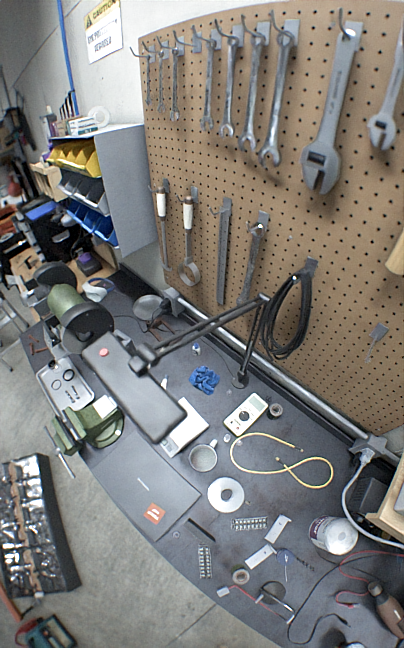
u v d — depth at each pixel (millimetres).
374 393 505
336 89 209
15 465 1194
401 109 184
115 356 329
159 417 276
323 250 412
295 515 585
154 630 711
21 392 1691
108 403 719
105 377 307
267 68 256
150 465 664
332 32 163
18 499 1051
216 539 544
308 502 608
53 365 882
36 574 756
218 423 788
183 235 695
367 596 372
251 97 293
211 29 244
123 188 606
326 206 357
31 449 1401
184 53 307
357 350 481
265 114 318
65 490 1255
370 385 502
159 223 746
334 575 441
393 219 287
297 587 431
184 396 849
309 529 549
